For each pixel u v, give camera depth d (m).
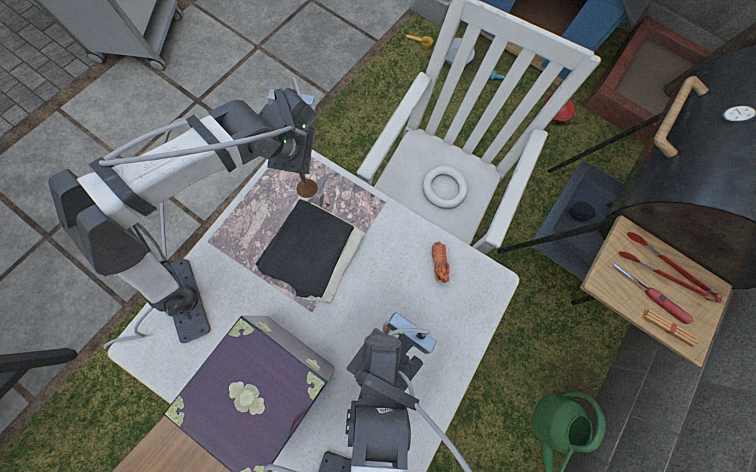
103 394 1.329
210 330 0.753
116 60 1.788
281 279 0.784
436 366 0.758
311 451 0.695
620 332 1.517
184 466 0.900
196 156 0.420
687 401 1.082
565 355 1.474
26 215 1.520
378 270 0.814
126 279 0.503
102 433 1.290
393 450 0.374
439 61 0.979
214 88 1.772
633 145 1.816
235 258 0.801
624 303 0.817
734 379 1.002
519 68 0.894
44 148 1.616
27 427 1.282
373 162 0.948
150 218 1.545
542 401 1.387
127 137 1.658
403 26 1.968
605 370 1.465
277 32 1.900
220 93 1.762
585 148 1.793
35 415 1.295
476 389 1.412
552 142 1.792
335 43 1.900
